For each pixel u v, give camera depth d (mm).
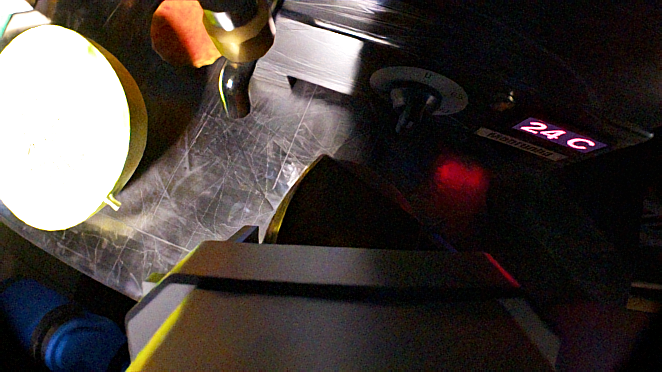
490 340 61
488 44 148
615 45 117
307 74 251
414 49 177
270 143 286
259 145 286
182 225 268
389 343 61
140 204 273
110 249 262
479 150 283
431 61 179
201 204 273
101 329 574
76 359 500
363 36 181
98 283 907
